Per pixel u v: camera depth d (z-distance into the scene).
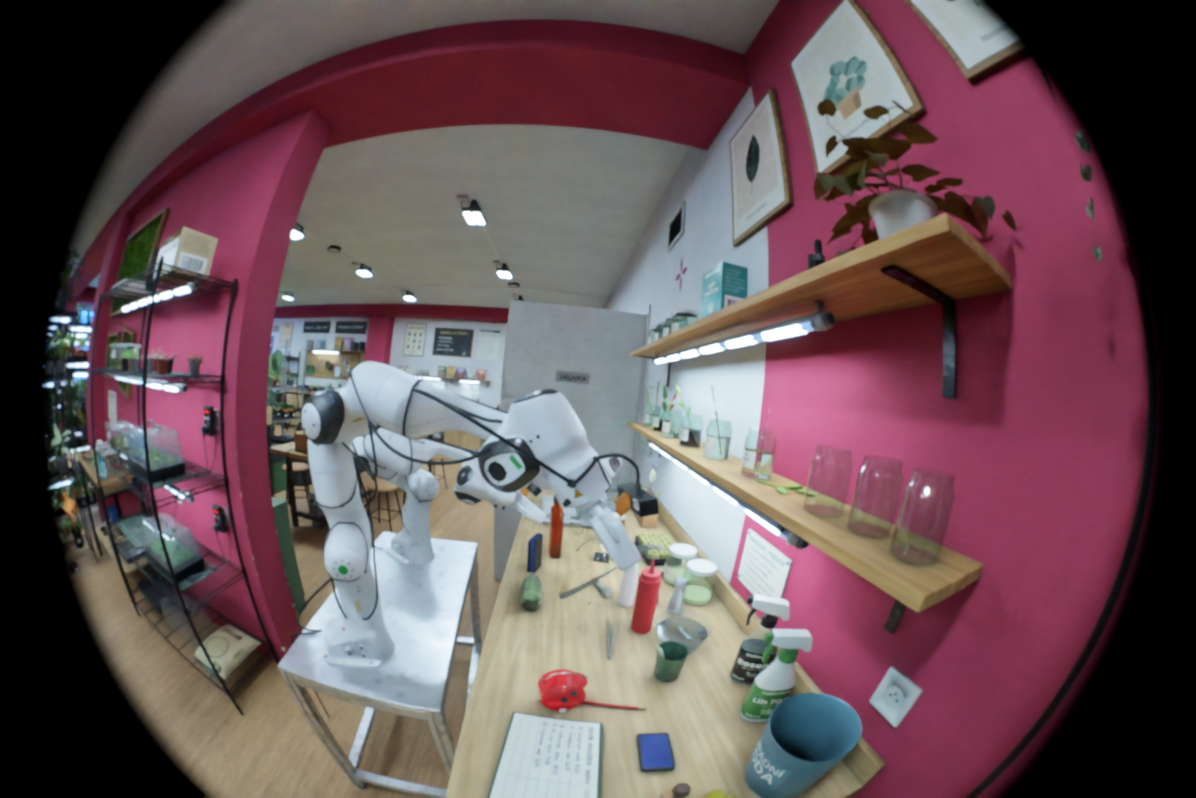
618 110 1.119
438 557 1.307
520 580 0.963
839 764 0.280
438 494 4.094
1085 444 0.101
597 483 0.520
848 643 0.433
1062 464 0.135
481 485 1.015
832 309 0.527
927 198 0.255
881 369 0.483
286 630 0.991
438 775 0.722
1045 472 0.161
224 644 0.644
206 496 0.844
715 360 1.235
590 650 0.683
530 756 0.358
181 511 0.814
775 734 0.363
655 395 2.030
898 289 0.358
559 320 2.338
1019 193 0.147
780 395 0.811
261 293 0.921
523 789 0.288
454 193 2.235
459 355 6.938
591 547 1.259
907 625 0.325
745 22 0.646
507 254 3.649
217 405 0.840
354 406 0.560
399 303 6.365
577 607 0.859
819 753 0.302
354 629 0.626
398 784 0.546
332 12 0.379
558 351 2.352
